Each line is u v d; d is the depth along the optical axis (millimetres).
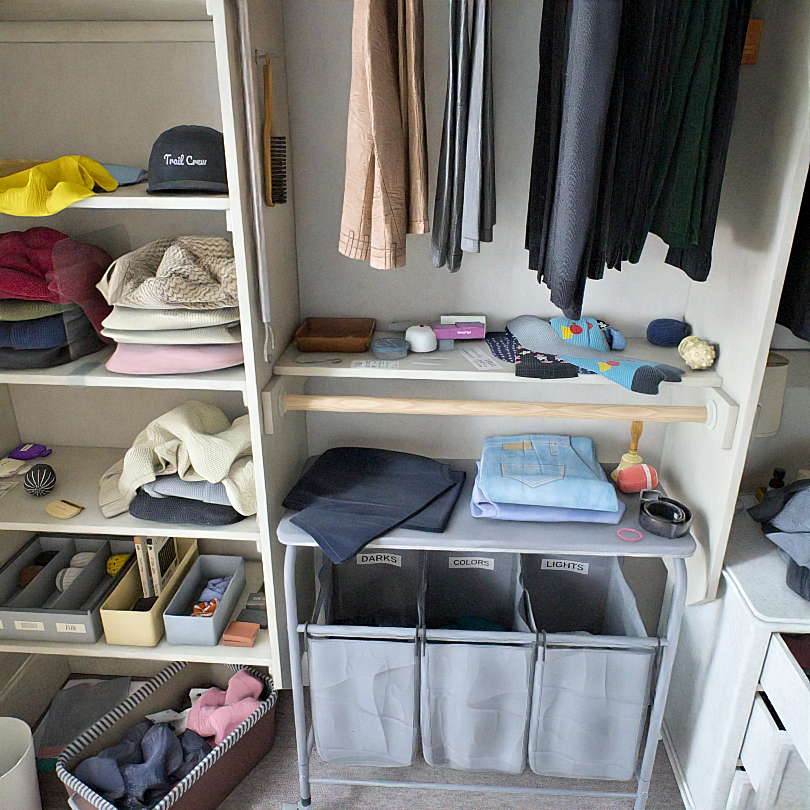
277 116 1338
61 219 1546
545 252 1280
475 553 1756
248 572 1816
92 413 1729
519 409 1316
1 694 1744
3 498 1515
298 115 1429
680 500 1522
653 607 1840
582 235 938
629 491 1468
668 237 1103
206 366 1258
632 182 1085
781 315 1268
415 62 1021
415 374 1342
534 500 1336
